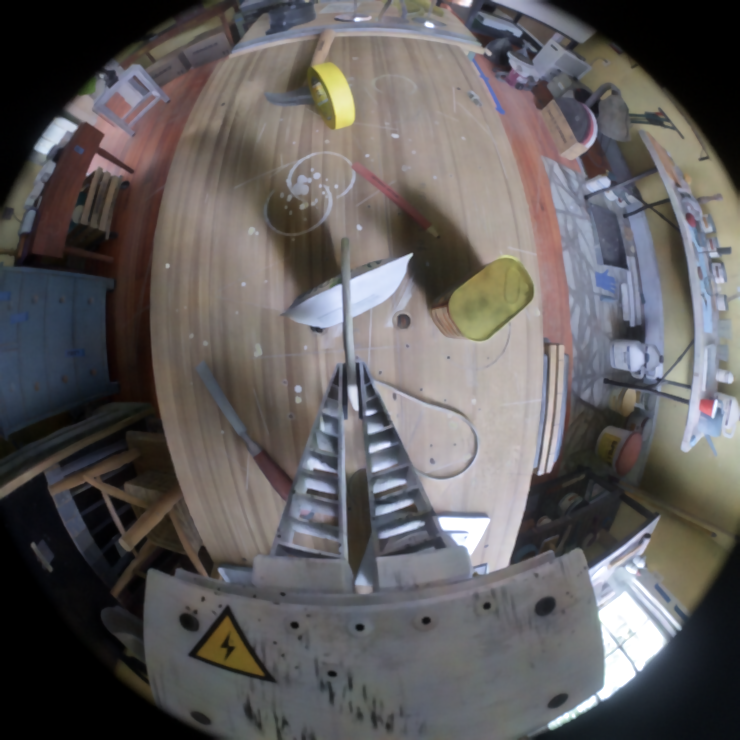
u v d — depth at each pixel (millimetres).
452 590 59
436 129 298
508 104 987
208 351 322
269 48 236
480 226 322
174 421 330
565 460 1269
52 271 472
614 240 1099
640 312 1156
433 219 318
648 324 1178
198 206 294
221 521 353
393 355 336
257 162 292
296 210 307
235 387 330
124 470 763
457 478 363
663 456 990
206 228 300
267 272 315
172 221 293
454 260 326
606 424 1271
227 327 320
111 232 890
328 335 329
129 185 914
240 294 316
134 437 636
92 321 839
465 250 325
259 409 335
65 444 455
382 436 115
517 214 321
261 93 267
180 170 280
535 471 382
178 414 329
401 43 255
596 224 1072
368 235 317
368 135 296
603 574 554
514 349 345
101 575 292
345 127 292
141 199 947
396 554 74
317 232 312
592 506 867
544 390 359
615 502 871
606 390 1239
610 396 1232
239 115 272
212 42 498
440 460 357
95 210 680
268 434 339
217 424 334
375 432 112
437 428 351
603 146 1009
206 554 698
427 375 342
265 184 298
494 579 60
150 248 1002
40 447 327
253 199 300
